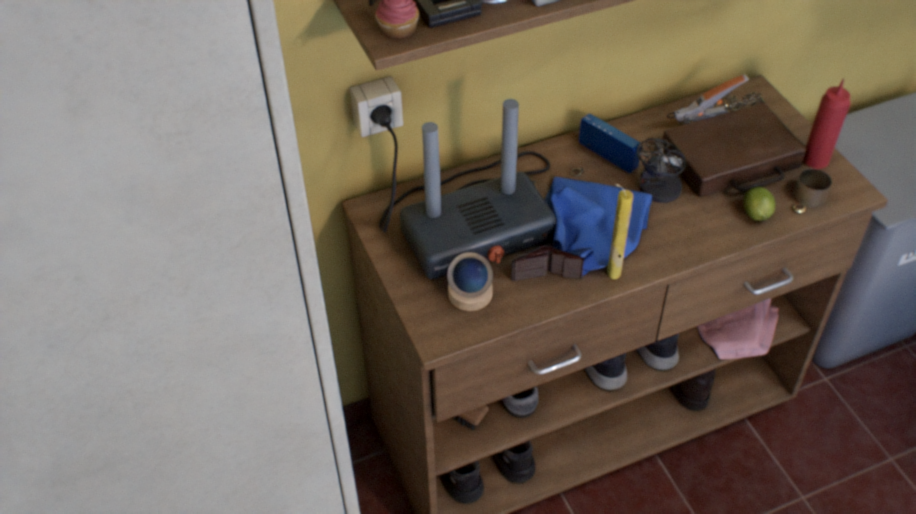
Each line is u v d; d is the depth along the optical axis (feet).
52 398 3.039
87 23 2.267
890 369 8.707
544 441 7.975
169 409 3.291
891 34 7.775
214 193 2.749
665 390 8.284
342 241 6.893
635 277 6.125
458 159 6.803
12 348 2.838
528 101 6.695
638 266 6.183
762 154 6.596
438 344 5.803
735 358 7.535
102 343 2.966
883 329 8.552
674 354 7.377
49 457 3.215
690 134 6.730
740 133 6.733
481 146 6.806
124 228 2.707
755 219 6.380
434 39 5.222
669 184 6.596
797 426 8.338
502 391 6.280
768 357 8.404
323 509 4.107
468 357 5.875
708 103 6.838
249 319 3.151
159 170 2.623
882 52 7.885
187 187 2.698
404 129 6.421
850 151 7.758
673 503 7.887
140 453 3.386
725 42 7.077
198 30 2.391
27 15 2.198
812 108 8.017
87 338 2.928
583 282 6.102
